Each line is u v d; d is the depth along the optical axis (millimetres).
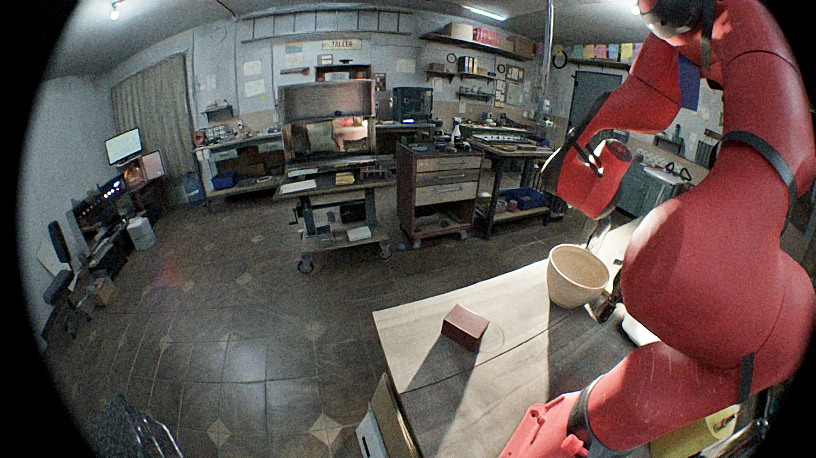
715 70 92
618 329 398
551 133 4200
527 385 323
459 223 1988
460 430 262
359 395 877
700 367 78
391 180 1437
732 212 56
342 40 2475
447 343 410
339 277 1579
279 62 2309
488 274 1673
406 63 2949
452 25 2600
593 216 412
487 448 232
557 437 175
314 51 2421
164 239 1688
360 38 2550
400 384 333
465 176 1693
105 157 1247
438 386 332
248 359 917
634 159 2540
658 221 103
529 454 181
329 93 1421
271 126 2682
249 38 1957
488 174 3788
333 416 765
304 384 878
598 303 477
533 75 3731
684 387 81
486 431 258
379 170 1431
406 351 392
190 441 390
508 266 1755
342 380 934
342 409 803
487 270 1712
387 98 3124
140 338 699
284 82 2473
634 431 98
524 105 3996
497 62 3385
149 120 1655
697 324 64
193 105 2011
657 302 89
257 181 2551
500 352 389
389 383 553
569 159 403
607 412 136
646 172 1430
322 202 2625
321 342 1110
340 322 1246
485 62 3323
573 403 202
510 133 3535
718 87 114
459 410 293
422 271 1686
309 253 1484
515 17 2446
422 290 1520
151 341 733
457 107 3574
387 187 3083
